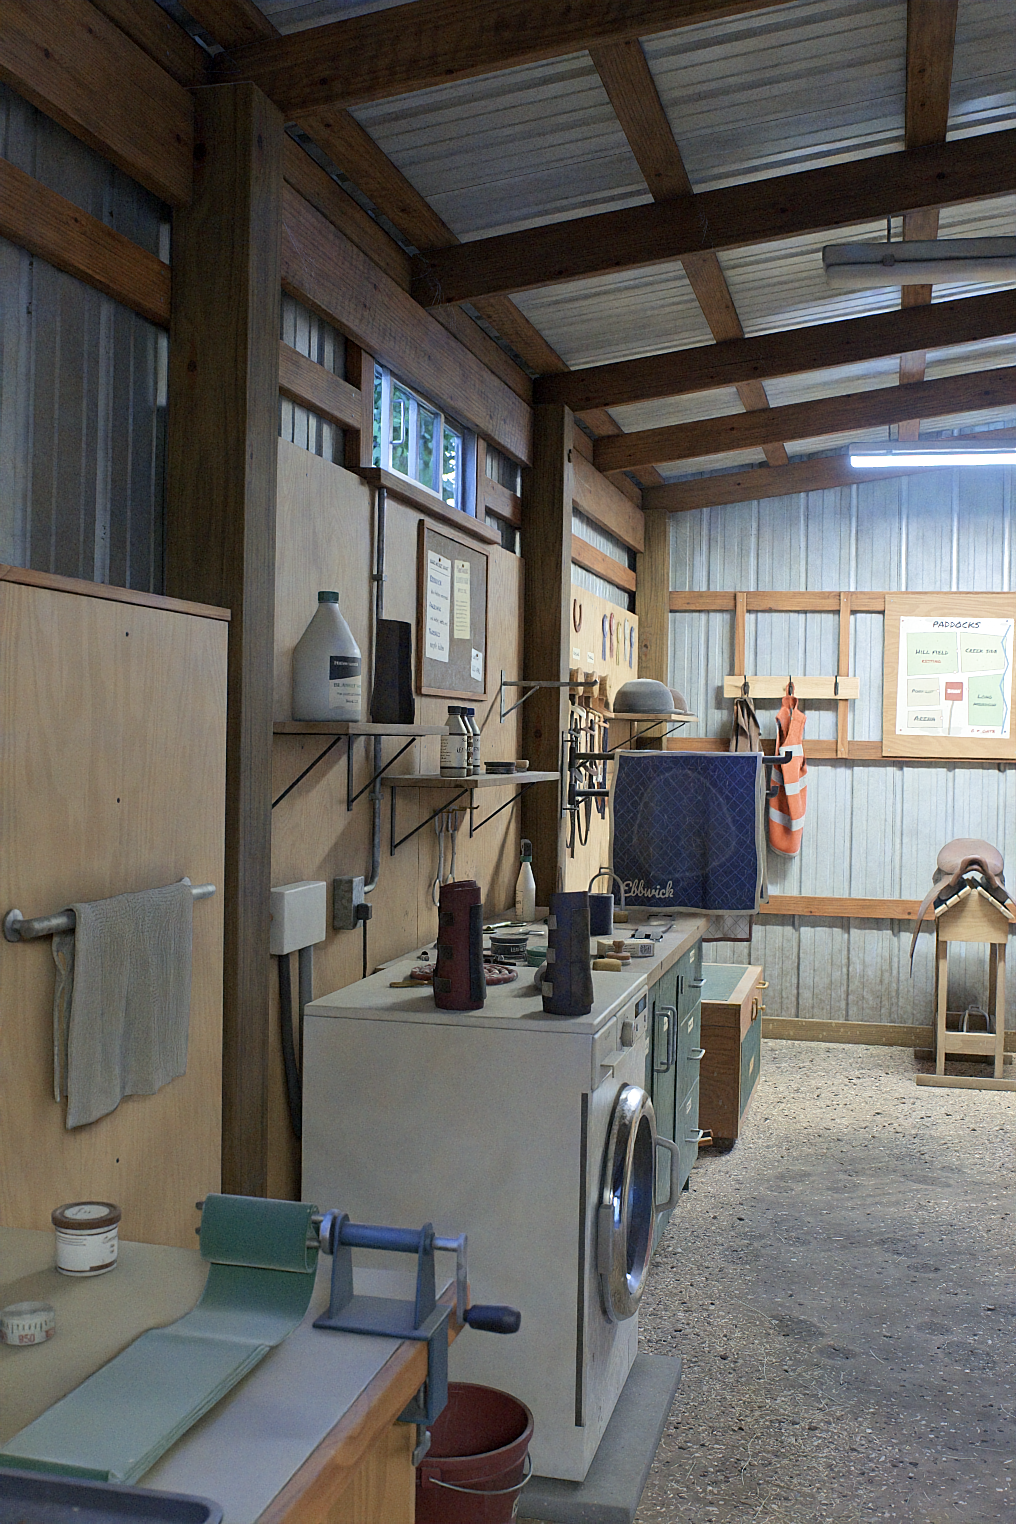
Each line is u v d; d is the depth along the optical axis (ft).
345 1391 4.091
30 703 6.076
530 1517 8.725
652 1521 8.729
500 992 9.738
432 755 12.823
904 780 22.750
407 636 10.572
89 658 6.521
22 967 6.054
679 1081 13.708
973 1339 11.503
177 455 8.127
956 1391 10.562
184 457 8.117
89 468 7.621
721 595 23.263
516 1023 8.851
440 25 8.224
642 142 10.554
